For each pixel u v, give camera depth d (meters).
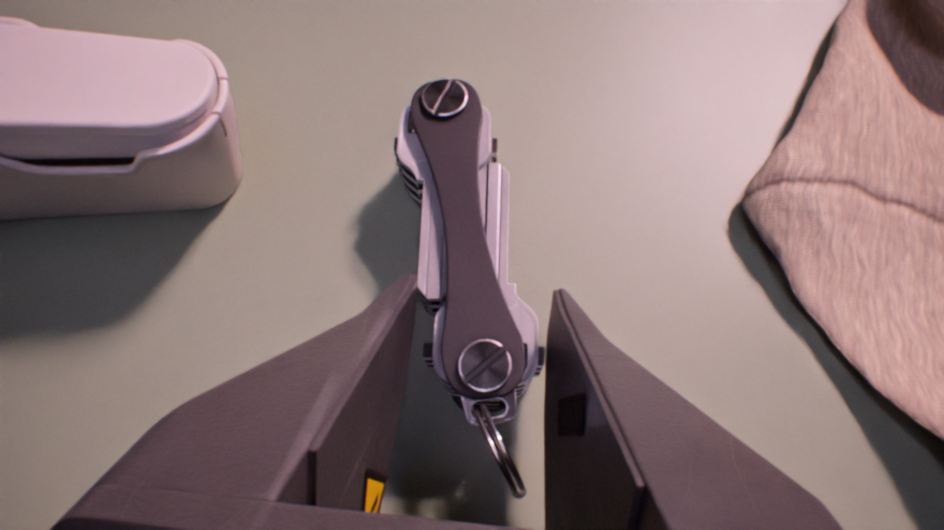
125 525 0.056
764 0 0.189
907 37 0.176
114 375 0.151
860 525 0.137
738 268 0.158
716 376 0.149
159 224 0.165
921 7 0.170
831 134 0.154
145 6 0.192
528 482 0.141
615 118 0.175
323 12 0.190
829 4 0.188
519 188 0.167
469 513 0.139
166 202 0.159
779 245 0.152
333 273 0.160
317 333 0.154
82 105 0.127
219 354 0.153
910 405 0.137
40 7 0.193
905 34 0.176
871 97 0.158
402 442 0.145
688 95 0.177
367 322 0.106
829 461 0.141
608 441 0.082
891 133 0.159
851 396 0.146
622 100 0.177
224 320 0.156
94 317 0.156
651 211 0.164
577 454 0.098
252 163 0.171
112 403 0.149
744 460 0.076
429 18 0.188
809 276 0.151
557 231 0.163
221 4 0.191
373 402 0.099
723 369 0.149
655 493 0.068
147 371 0.151
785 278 0.157
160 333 0.155
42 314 0.157
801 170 0.153
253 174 0.170
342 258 0.161
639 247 0.161
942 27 0.164
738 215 0.163
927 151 0.160
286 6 0.191
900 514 0.137
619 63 0.181
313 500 0.072
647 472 0.072
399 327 0.115
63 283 0.160
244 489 0.062
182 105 0.129
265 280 0.159
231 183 0.162
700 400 0.147
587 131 0.173
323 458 0.073
